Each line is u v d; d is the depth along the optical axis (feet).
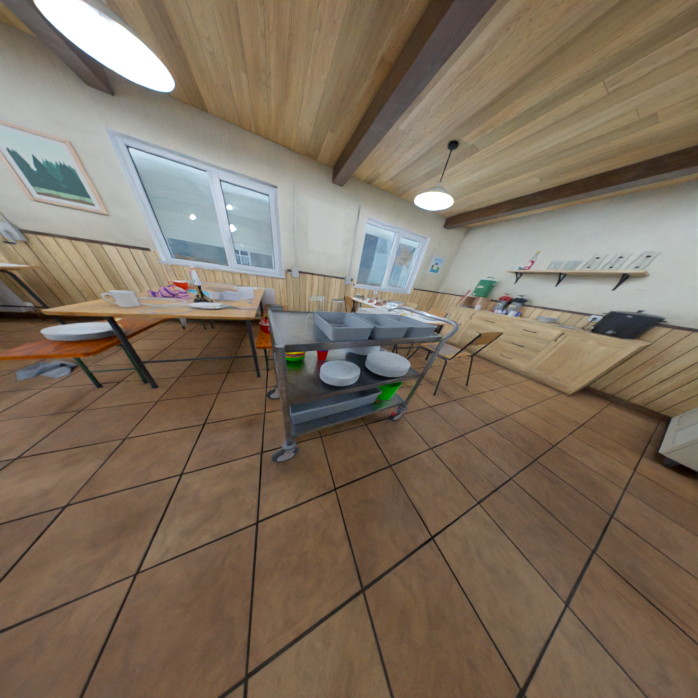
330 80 3.638
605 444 4.101
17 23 3.448
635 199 5.541
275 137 5.443
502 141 4.442
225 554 1.778
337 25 2.829
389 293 11.103
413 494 2.537
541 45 2.720
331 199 7.112
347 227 7.946
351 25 2.807
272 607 1.537
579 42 2.634
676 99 3.126
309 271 8.498
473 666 1.414
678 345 5.122
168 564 1.673
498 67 3.050
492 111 3.774
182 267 6.697
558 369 6.423
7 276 5.335
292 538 1.951
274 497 2.277
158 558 1.697
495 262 9.187
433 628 1.549
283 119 4.748
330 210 7.324
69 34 2.447
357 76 3.494
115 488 2.138
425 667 1.384
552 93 3.305
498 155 4.886
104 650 1.280
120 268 6.107
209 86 4.142
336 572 1.768
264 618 1.484
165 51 3.553
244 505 2.158
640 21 2.372
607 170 4.849
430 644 1.477
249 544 1.865
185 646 1.332
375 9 2.606
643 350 5.624
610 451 3.910
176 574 1.626
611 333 5.503
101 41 2.585
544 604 1.759
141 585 1.548
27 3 2.792
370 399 3.279
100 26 2.370
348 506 2.296
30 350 2.561
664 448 3.750
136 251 6.004
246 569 1.709
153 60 2.724
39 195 4.707
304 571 1.746
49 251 5.342
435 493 2.590
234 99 4.381
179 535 1.854
